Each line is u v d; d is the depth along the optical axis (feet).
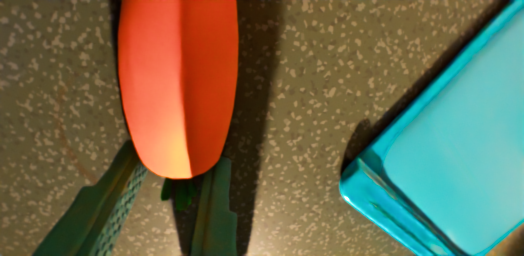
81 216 0.232
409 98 0.439
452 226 0.566
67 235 0.210
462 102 0.436
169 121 0.256
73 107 0.366
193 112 0.258
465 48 0.407
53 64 0.339
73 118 0.372
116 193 0.274
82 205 0.244
